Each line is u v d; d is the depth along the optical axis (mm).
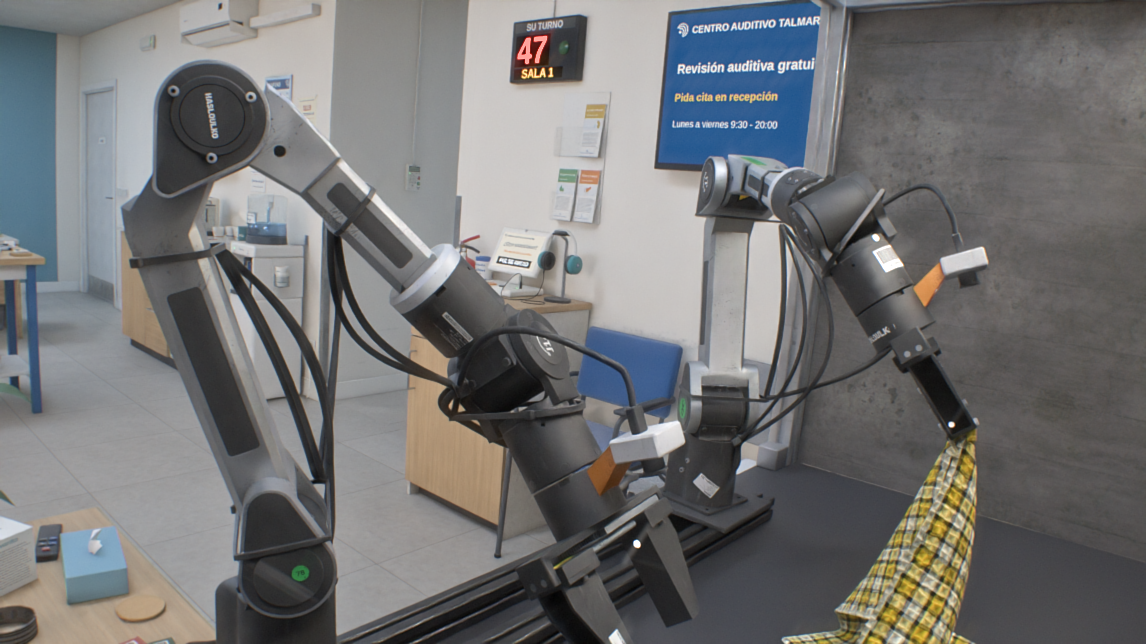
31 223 7218
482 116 3424
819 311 1238
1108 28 934
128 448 3500
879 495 1151
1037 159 1008
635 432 484
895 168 1138
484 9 3363
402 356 526
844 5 1124
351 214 468
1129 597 853
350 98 4323
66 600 1443
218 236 4743
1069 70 970
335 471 3478
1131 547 966
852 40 1161
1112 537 981
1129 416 959
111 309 6840
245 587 466
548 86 3148
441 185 4941
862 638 626
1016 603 830
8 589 1439
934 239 1110
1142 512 955
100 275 7323
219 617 525
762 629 750
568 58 3000
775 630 749
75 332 5786
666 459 2904
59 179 7341
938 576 611
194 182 412
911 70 1108
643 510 554
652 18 2782
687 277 2778
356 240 473
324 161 451
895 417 1170
